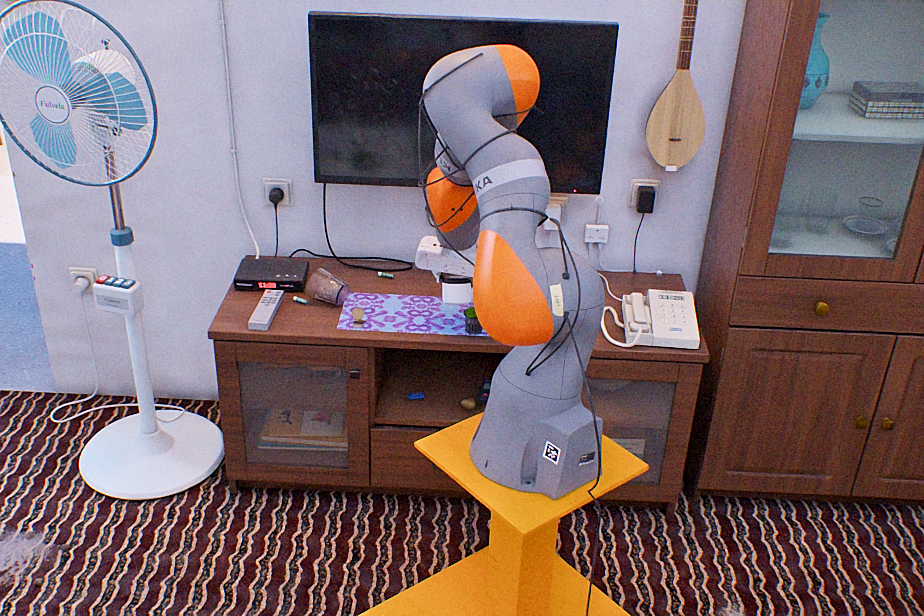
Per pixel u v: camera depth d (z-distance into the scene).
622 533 2.526
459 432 2.004
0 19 2.094
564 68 2.339
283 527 2.514
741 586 2.373
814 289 2.291
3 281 3.632
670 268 2.704
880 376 2.398
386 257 2.731
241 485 2.648
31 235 2.752
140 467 2.656
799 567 2.435
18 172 2.660
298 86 2.504
